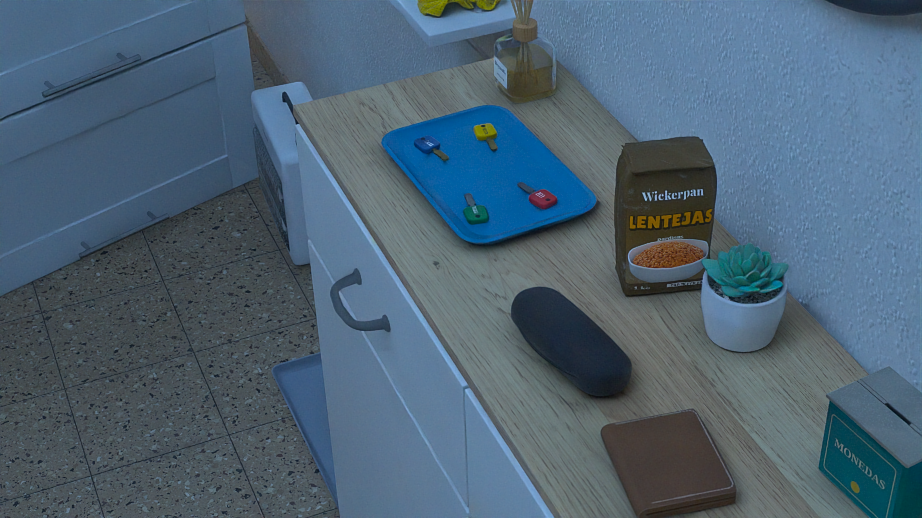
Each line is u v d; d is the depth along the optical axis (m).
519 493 1.347
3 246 2.907
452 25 1.957
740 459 1.312
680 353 1.432
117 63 2.840
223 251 3.055
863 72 1.299
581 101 1.825
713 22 1.527
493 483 1.419
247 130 3.189
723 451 1.321
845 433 1.239
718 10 1.511
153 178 3.084
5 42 2.708
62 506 2.475
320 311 1.990
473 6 1.983
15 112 2.783
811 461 1.307
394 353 1.658
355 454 2.021
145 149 3.036
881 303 1.368
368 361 1.794
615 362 1.370
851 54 1.309
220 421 2.635
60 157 2.904
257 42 3.676
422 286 1.532
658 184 1.425
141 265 3.024
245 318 2.872
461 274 1.546
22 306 2.925
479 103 1.829
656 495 1.256
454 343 1.456
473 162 1.709
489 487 1.436
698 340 1.447
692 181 1.430
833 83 1.348
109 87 2.900
